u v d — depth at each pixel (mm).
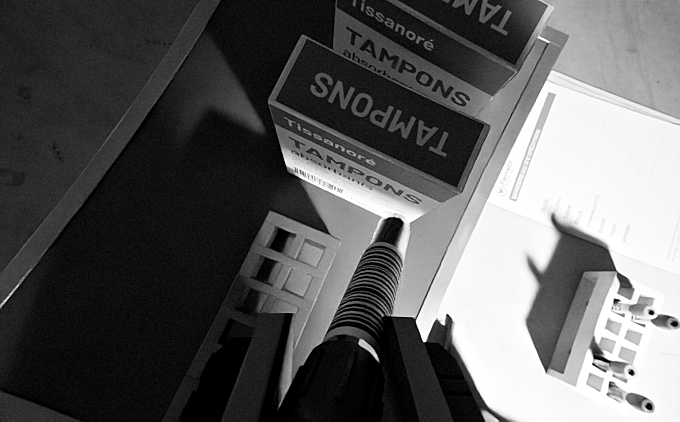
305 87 227
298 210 366
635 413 581
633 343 543
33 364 329
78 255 343
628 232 621
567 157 632
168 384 333
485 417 510
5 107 1295
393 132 227
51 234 343
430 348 85
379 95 230
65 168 1280
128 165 359
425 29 247
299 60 229
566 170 629
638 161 641
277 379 67
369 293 96
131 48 1361
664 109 1506
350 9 266
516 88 407
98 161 356
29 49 1330
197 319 343
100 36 1358
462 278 588
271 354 73
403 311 360
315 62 230
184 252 351
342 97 228
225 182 364
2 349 329
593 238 614
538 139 633
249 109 377
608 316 540
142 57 1360
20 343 330
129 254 346
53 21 1351
